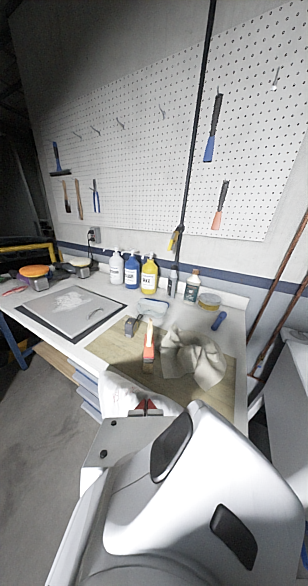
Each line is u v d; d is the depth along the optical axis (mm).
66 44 806
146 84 687
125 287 1039
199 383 444
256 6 490
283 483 73
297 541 65
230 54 539
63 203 1236
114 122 814
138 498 66
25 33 892
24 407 1133
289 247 668
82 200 1125
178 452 71
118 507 67
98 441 139
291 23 460
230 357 538
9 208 7873
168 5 581
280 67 498
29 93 1031
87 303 787
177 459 70
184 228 826
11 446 942
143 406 203
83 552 59
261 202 644
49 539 679
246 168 628
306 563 633
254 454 74
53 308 730
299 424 473
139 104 728
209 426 75
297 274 689
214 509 63
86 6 705
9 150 6177
